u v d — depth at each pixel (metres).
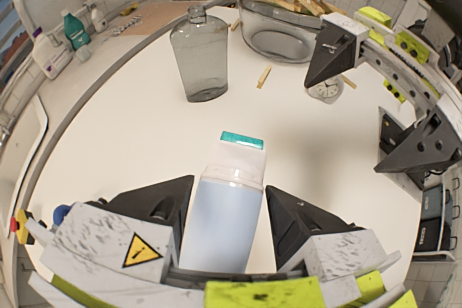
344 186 0.269
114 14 0.635
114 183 0.261
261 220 0.247
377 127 0.328
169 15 0.571
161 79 0.361
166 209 0.069
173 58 0.395
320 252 0.051
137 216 0.053
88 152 0.283
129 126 0.308
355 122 0.328
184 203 0.077
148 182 0.265
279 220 0.089
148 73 0.372
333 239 0.057
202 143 0.296
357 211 0.250
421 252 0.414
